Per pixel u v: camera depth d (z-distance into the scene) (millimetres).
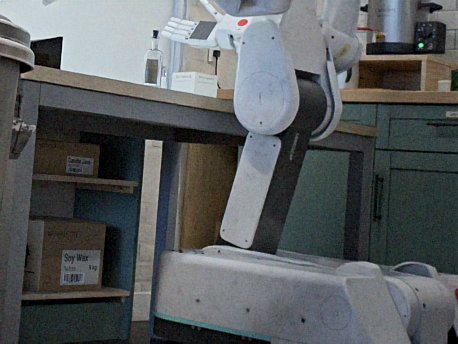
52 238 3266
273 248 2478
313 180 3783
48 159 3276
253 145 2450
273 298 2123
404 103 3596
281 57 2365
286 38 2401
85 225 3383
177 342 2312
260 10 2180
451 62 3978
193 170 4192
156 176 4060
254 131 2392
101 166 3653
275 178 2414
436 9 3995
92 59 3304
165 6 3565
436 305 2156
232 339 2183
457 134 3449
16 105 1688
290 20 2422
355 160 3039
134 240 3516
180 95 2404
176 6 3585
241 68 2438
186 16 3582
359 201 3014
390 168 3587
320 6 4543
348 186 3043
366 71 4182
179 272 2302
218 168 4314
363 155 3024
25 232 2067
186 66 4202
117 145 3617
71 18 3237
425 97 3512
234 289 2193
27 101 2074
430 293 2162
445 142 3466
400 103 3609
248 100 2412
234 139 3333
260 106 2386
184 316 2275
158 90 2348
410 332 2102
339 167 3720
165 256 2351
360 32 4400
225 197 4347
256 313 2146
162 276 2347
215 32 2951
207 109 2490
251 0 2201
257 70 2405
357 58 2543
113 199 3597
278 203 2445
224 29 2877
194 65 4240
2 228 2055
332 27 2534
